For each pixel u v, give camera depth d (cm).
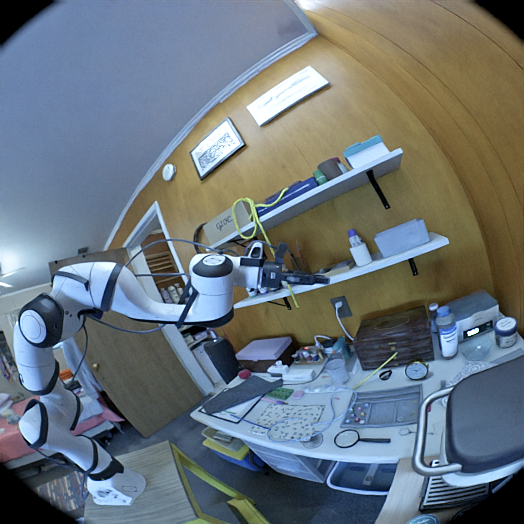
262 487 53.2
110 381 122.7
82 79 38.8
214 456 87.2
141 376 147.2
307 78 65.9
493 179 28.2
